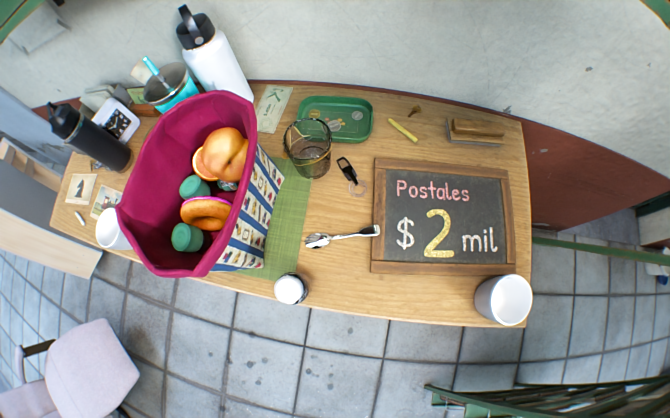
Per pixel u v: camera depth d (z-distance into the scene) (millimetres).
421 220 481
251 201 380
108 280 1352
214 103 377
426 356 1181
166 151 386
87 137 406
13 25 130
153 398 1145
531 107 490
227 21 417
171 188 420
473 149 525
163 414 1117
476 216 477
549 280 1230
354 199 507
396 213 486
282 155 535
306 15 399
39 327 1253
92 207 538
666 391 200
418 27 386
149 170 356
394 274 466
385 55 468
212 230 482
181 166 437
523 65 391
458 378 1134
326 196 511
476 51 400
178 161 425
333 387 1163
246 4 378
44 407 672
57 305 1307
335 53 484
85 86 605
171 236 418
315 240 480
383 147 534
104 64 514
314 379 1179
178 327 1268
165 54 503
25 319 1268
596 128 459
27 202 866
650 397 233
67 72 518
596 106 398
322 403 1141
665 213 971
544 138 568
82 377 808
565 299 1189
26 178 977
